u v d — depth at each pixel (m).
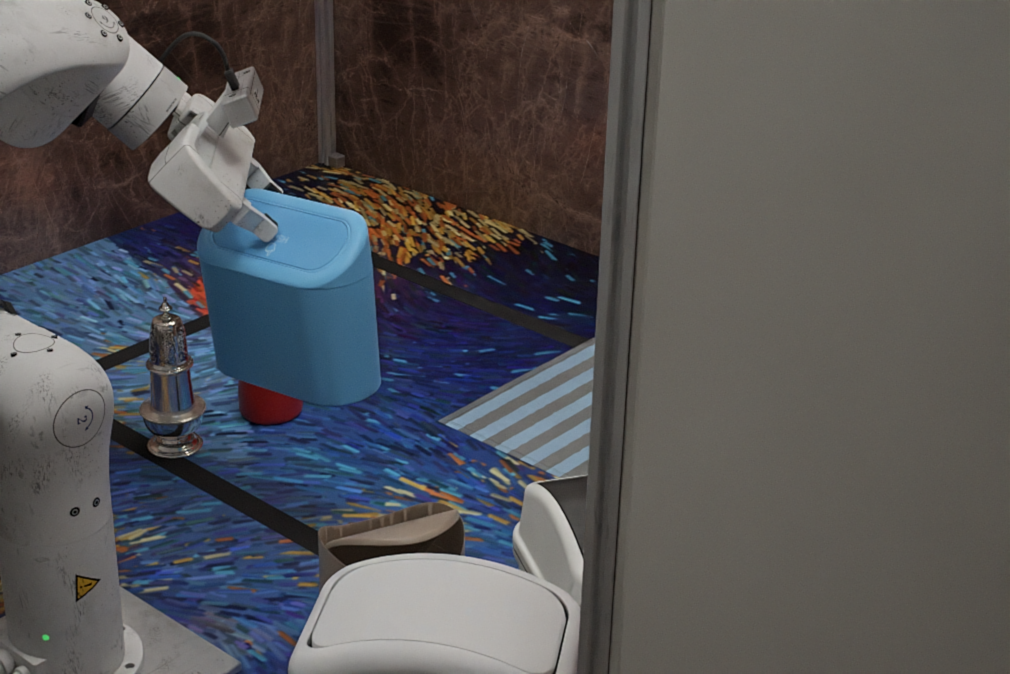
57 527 1.345
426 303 2.148
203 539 1.659
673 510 0.815
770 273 0.815
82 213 2.265
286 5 2.430
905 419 1.002
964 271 1.000
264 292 1.507
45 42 1.309
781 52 0.757
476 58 2.320
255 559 1.630
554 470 1.789
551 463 1.802
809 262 0.843
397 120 2.464
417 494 1.742
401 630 1.081
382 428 1.862
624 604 0.807
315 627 1.116
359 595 1.128
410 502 1.728
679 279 0.751
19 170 2.165
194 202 1.443
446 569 1.141
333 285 1.471
